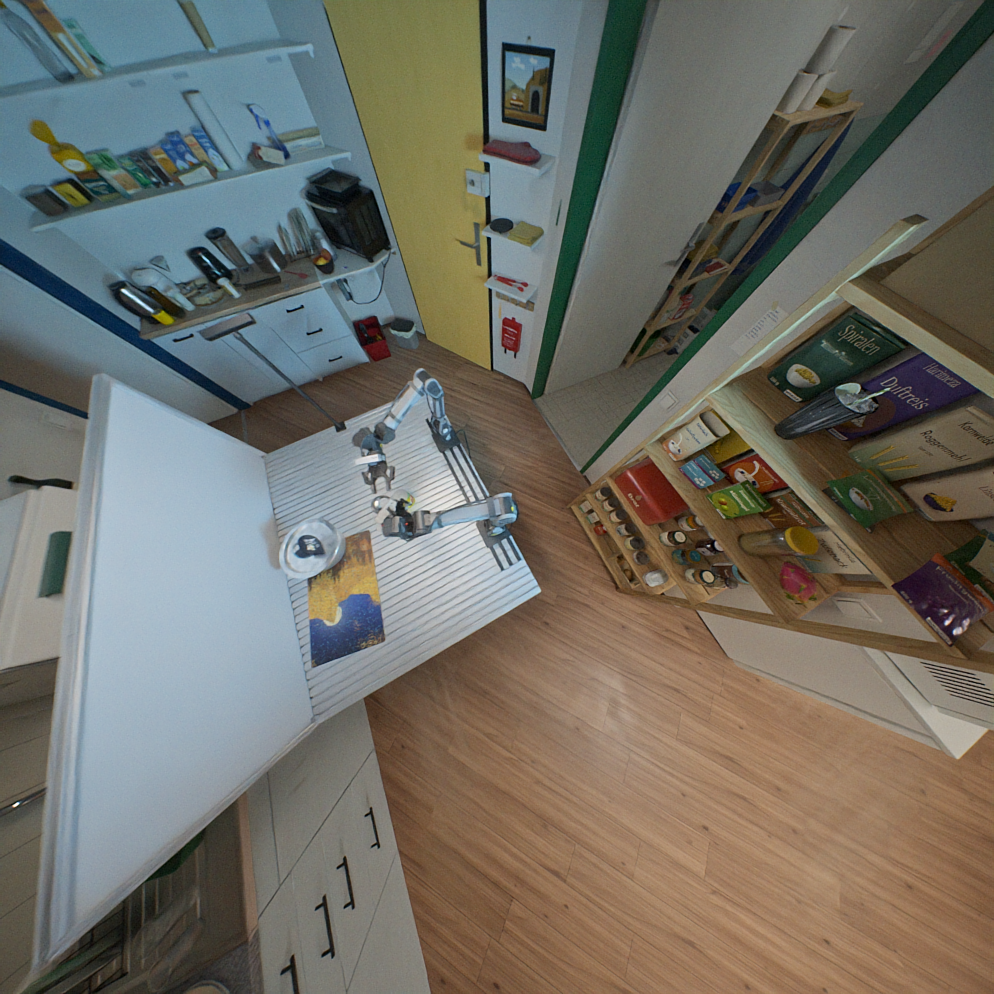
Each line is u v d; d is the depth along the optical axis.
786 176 1.582
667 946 1.165
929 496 0.504
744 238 1.913
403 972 1.002
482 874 1.267
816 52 1.006
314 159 1.511
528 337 1.937
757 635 1.299
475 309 1.982
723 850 1.278
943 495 0.487
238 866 0.704
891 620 0.701
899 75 1.324
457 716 1.511
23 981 0.581
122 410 0.762
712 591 1.073
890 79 1.323
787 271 0.616
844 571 0.680
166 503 0.760
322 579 1.049
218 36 1.195
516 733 1.475
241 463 1.119
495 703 1.531
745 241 1.948
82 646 0.484
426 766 1.428
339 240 1.825
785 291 0.633
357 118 1.371
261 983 0.639
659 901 1.219
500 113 1.053
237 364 2.056
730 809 1.335
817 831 1.294
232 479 1.032
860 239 0.506
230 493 0.992
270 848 0.793
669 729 1.467
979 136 0.373
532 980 1.137
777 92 1.006
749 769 1.392
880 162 0.453
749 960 1.142
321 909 0.845
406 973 1.011
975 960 1.116
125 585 0.594
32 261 1.251
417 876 1.269
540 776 1.403
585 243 1.273
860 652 0.909
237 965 0.636
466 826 1.334
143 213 1.522
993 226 0.296
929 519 0.516
